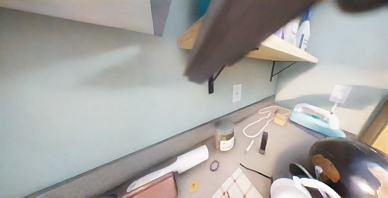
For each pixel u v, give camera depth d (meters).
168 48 0.269
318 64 0.624
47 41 0.158
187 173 0.307
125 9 0.116
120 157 0.263
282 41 0.206
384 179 0.177
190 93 0.350
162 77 0.278
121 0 0.097
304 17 0.488
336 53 0.554
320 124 0.514
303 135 0.510
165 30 0.254
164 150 0.327
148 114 0.281
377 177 0.181
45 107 0.173
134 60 0.231
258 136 0.483
